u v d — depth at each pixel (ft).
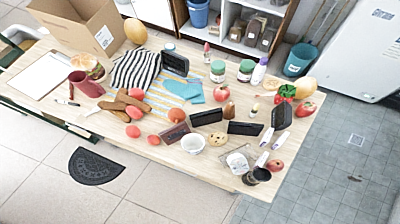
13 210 4.613
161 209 4.657
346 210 4.684
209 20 5.929
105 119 2.211
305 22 5.409
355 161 5.043
